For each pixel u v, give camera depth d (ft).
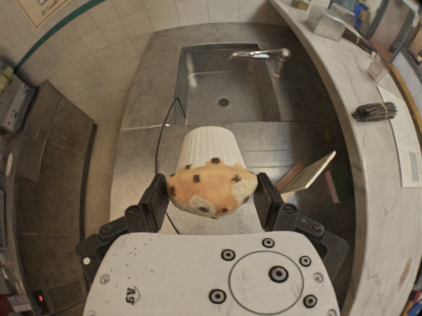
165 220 1.276
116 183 1.417
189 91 2.364
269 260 0.169
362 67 0.907
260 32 1.926
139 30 2.116
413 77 2.994
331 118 1.400
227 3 1.722
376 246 0.499
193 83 2.408
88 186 4.613
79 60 2.395
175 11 1.851
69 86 3.064
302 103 1.482
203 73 2.459
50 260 2.256
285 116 1.453
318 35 1.058
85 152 4.513
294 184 1.020
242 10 1.827
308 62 1.669
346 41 1.040
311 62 1.668
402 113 0.698
